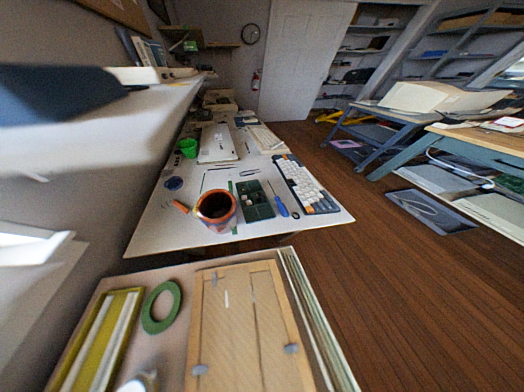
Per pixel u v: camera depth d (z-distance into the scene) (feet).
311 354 0.609
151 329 0.654
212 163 1.816
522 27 4.822
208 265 0.887
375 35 7.524
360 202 3.406
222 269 0.841
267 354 0.590
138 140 0.200
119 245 1.060
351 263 2.358
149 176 1.609
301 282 0.806
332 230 2.834
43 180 0.647
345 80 8.516
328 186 3.871
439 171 3.210
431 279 2.169
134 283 0.817
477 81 6.192
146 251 0.960
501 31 5.522
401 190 3.715
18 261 0.590
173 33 2.884
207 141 2.152
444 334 1.726
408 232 2.782
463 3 5.199
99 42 1.138
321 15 4.953
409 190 3.676
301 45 5.561
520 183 2.777
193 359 0.582
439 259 2.391
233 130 2.757
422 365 1.550
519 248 2.517
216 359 0.582
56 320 0.649
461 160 3.732
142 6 2.047
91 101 0.333
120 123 0.264
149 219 1.163
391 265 2.327
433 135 2.717
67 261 0.693
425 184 3.003
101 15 1.201
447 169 3.472
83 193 0.849
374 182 3.981
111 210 1.032
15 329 0.509
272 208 1.194
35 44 0.713
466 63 6.415
